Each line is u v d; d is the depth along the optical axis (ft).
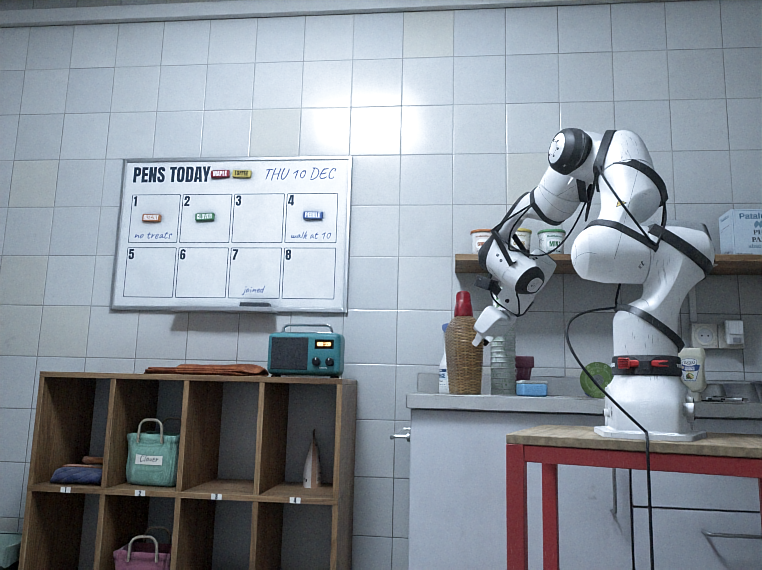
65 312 8.206
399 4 8.292
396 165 8.048
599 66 7.972
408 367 7.617
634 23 8.015
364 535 7.357
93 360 8.059
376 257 7.880
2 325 8.271
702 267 3.800
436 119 8.090
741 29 7.853
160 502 7.641
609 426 3.848
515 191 7.827
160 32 8.726
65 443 7.349
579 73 7.985
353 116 8.219
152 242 8.189
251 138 8.323
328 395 7.633
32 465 6.810
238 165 8.234
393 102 8.191
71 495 7.474
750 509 5.236
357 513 7.405
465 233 7.809
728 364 7.233
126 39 8.766
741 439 3.578
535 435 3.479
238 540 7.469
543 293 7.588
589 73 7.971
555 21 8.133
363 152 8.124
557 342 7.477
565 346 7.460
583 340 7.449
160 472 6.865
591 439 3.360
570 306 7.529
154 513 7.627
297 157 8.147
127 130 8.537
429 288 7.746
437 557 5.438
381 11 8.389
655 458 3.230
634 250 3.825
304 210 8.037
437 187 7.943
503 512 5.439
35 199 8.517
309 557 7.351
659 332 3.735
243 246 8.046
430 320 7.681
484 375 7.441
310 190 8.072
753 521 5.219
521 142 7.920
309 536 7.389
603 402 5.435
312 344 7.109
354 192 8.049
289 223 8.030
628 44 7.978
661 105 7.806
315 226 7.987
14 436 8.008
